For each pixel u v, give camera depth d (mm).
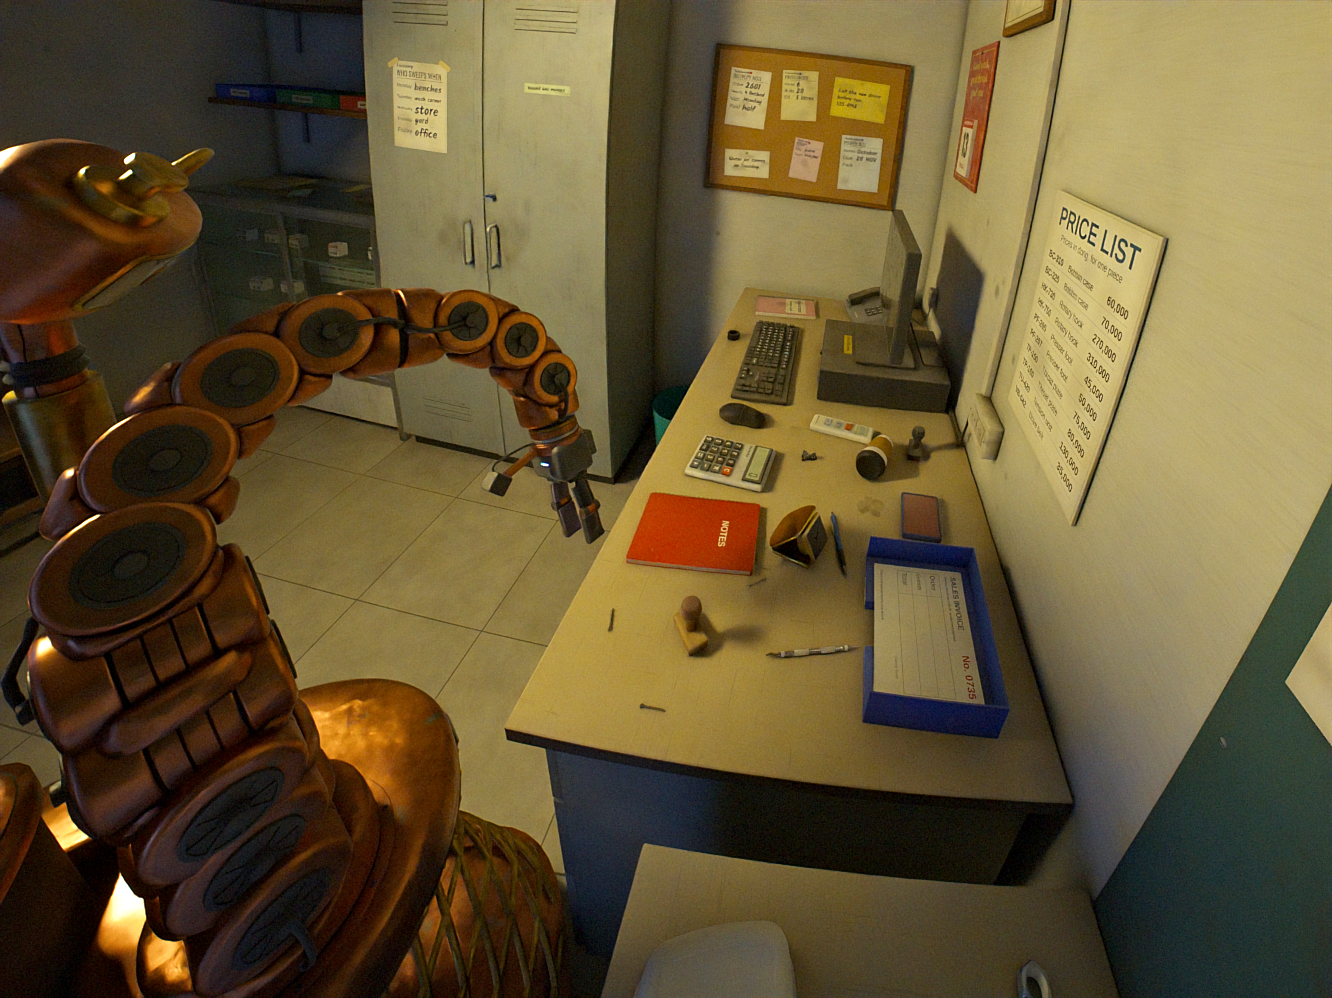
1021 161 1042
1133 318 555
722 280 1998
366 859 395
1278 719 296
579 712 525
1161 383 498
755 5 1759
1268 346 369
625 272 1690
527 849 675
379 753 490
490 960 508
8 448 1042
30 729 799
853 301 1837
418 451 1732
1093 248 675
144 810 270
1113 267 616
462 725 971
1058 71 875
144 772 266
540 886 637
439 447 1773
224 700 303
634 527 805
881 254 1948
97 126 1364
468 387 1656
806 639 656
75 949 331
